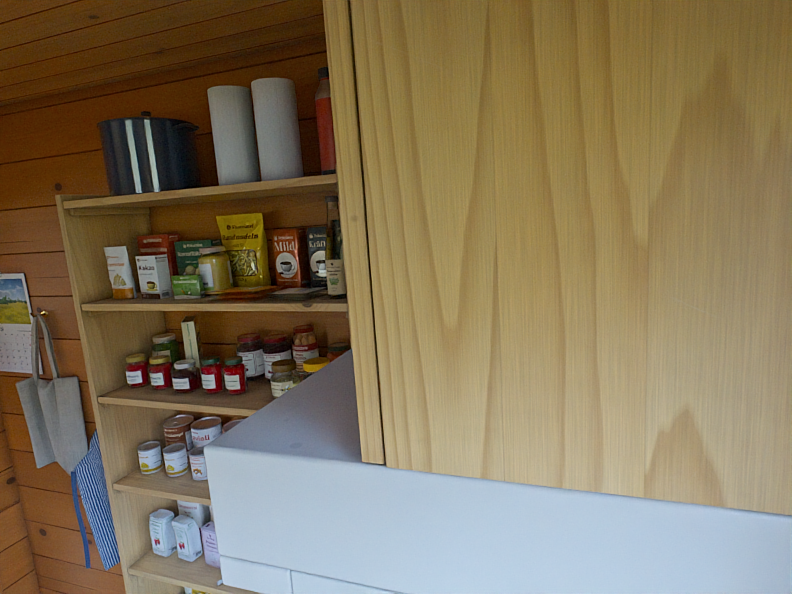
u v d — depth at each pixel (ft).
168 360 5.116
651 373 0.962
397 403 1.160
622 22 0.875
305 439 1.395
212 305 4.317
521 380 1.051
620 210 0.929
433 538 1.197
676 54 0.856
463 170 1.013
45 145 6.001
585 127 0.924
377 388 1.178
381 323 1.137
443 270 1.065
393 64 1.022
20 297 6.624
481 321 1.057
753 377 0.905
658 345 0.949
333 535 1.297
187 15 3.893
